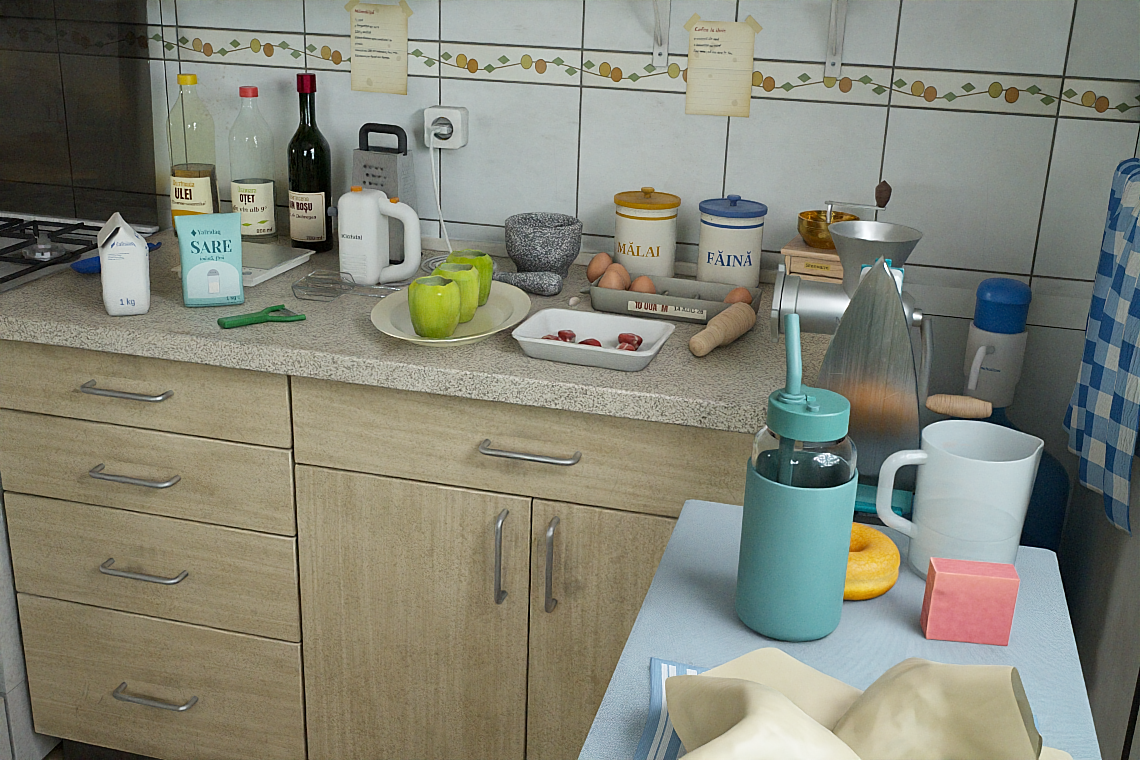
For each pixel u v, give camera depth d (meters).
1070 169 1.910
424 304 1.679
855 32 1.928
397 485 1.749
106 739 2.053
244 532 1.845
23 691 2.068
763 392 1.580
